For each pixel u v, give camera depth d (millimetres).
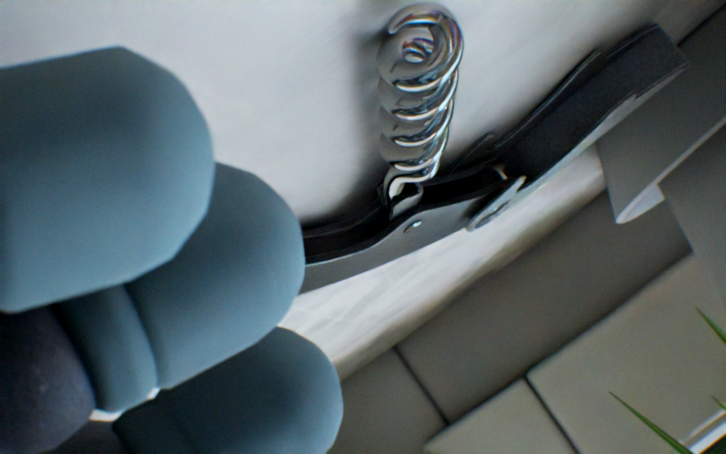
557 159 168
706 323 342
